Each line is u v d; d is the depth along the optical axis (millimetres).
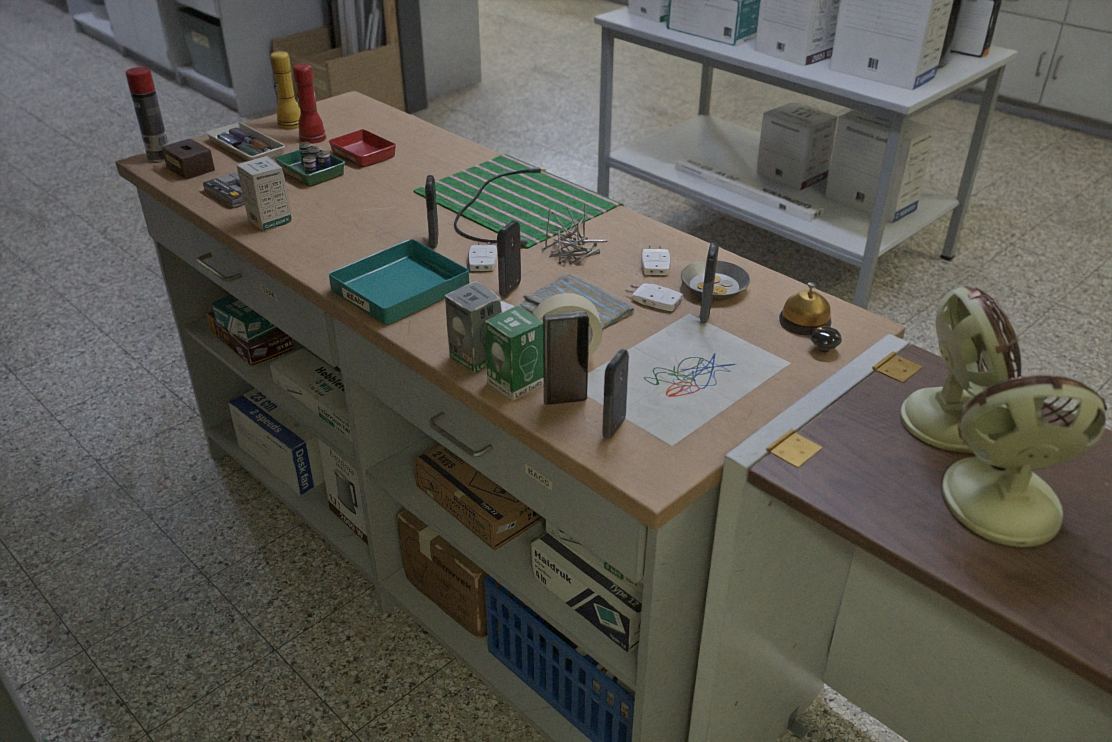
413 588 2234
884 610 1871
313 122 2306
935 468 1367
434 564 2105
